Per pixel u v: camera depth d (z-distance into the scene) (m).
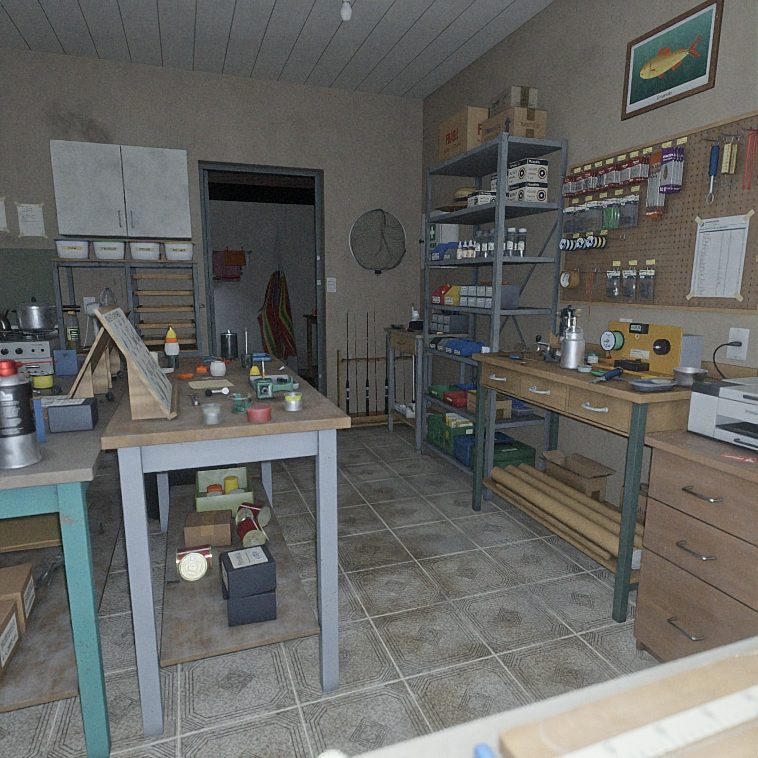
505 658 1.789
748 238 1.954
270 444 1.452
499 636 1.901
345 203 4.388
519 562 2.404
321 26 3.179
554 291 2.969
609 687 0.493
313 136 4.211
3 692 1.339
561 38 2.849
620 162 2.398
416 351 3.865
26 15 3.062
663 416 1.902
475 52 3.530
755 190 1.920
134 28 3.214
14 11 3.017
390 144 4.425
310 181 7.251
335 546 1.558
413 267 4.684
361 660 1.777
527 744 0.410
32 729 1.499
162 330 4.097
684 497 1.600
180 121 3.887
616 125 2.532
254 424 1.396
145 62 3.713
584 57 2.700
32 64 3.541
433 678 1.698
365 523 2.786
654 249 2.350
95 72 3.664
